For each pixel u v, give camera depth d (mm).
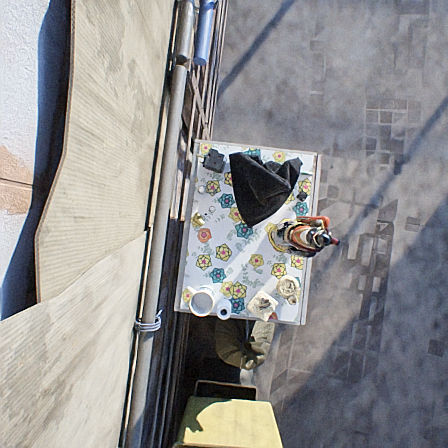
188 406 1381
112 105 529
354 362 1778
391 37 1883
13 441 360
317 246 557
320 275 1804
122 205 633
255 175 854
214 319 1790
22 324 348
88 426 572
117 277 631
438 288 1801
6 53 349
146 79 689
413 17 1889
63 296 429
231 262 891
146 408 1324
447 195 1831
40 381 398
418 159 1842
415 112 1858
